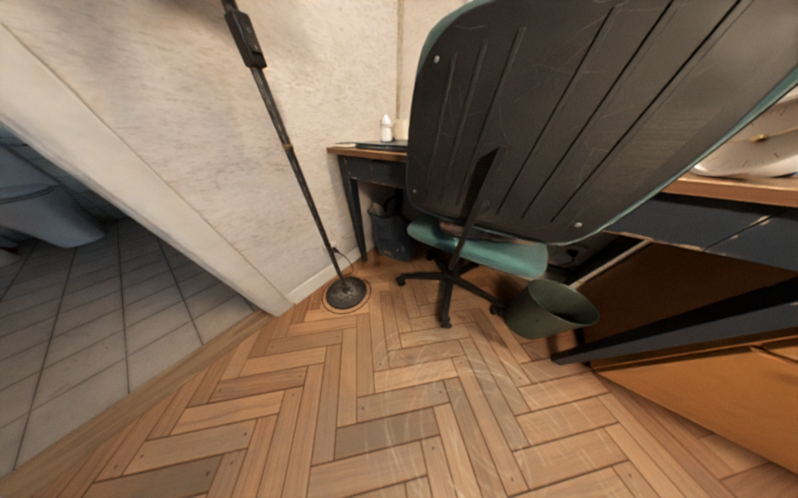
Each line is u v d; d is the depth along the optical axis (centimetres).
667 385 43.3
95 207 149.0
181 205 38.1
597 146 19.9
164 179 35.5
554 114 20.4
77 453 44.8
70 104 24.9
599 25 16.2
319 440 46.6
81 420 49.8
